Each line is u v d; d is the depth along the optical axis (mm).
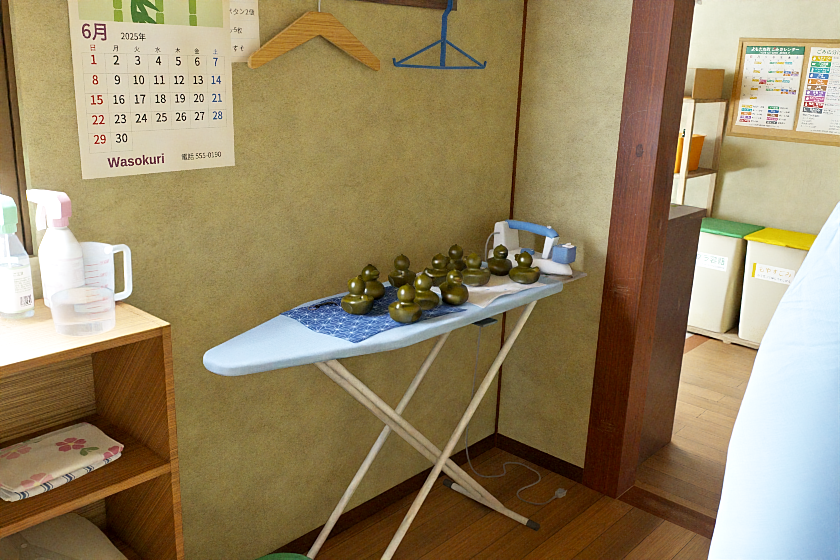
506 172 2543
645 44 2180
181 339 1747
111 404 1561
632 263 2333
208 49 1635
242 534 2011
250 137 1770
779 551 473
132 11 1496
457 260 2179
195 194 1695
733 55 4155
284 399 2021
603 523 2397
